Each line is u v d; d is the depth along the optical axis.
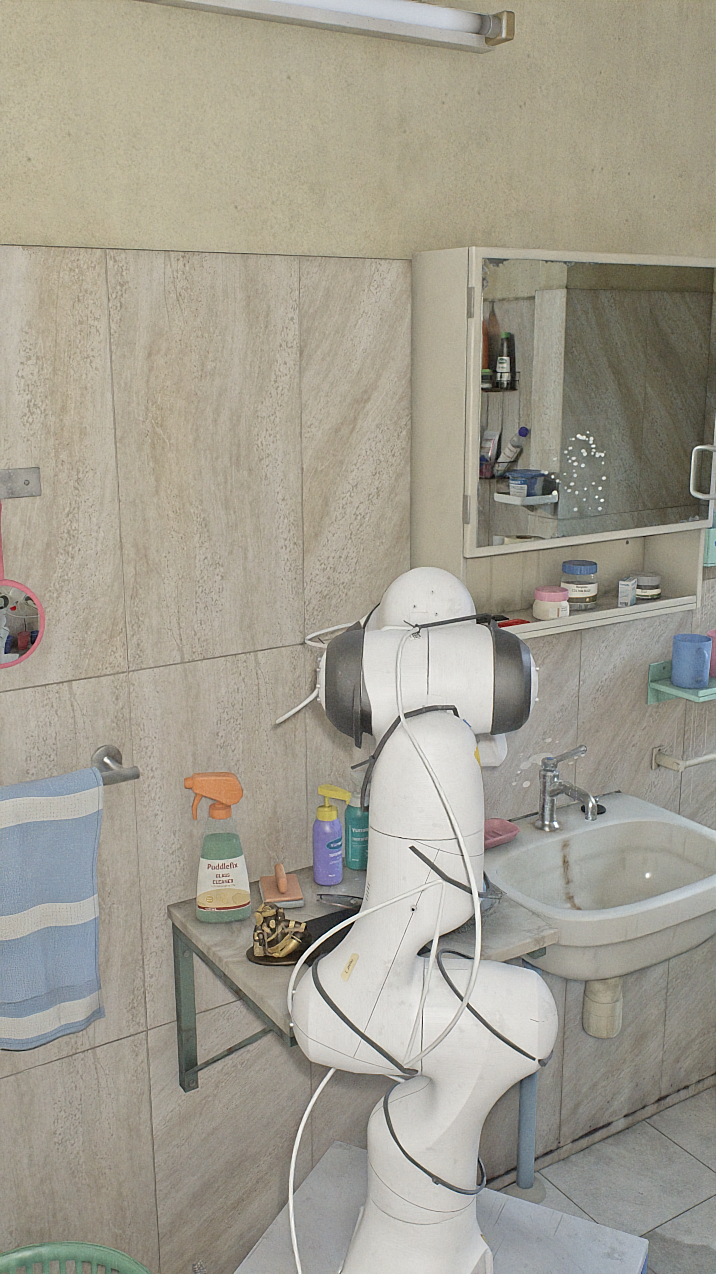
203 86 1.648
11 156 1.531
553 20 1.940
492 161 1.933
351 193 1.806
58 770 1.730
